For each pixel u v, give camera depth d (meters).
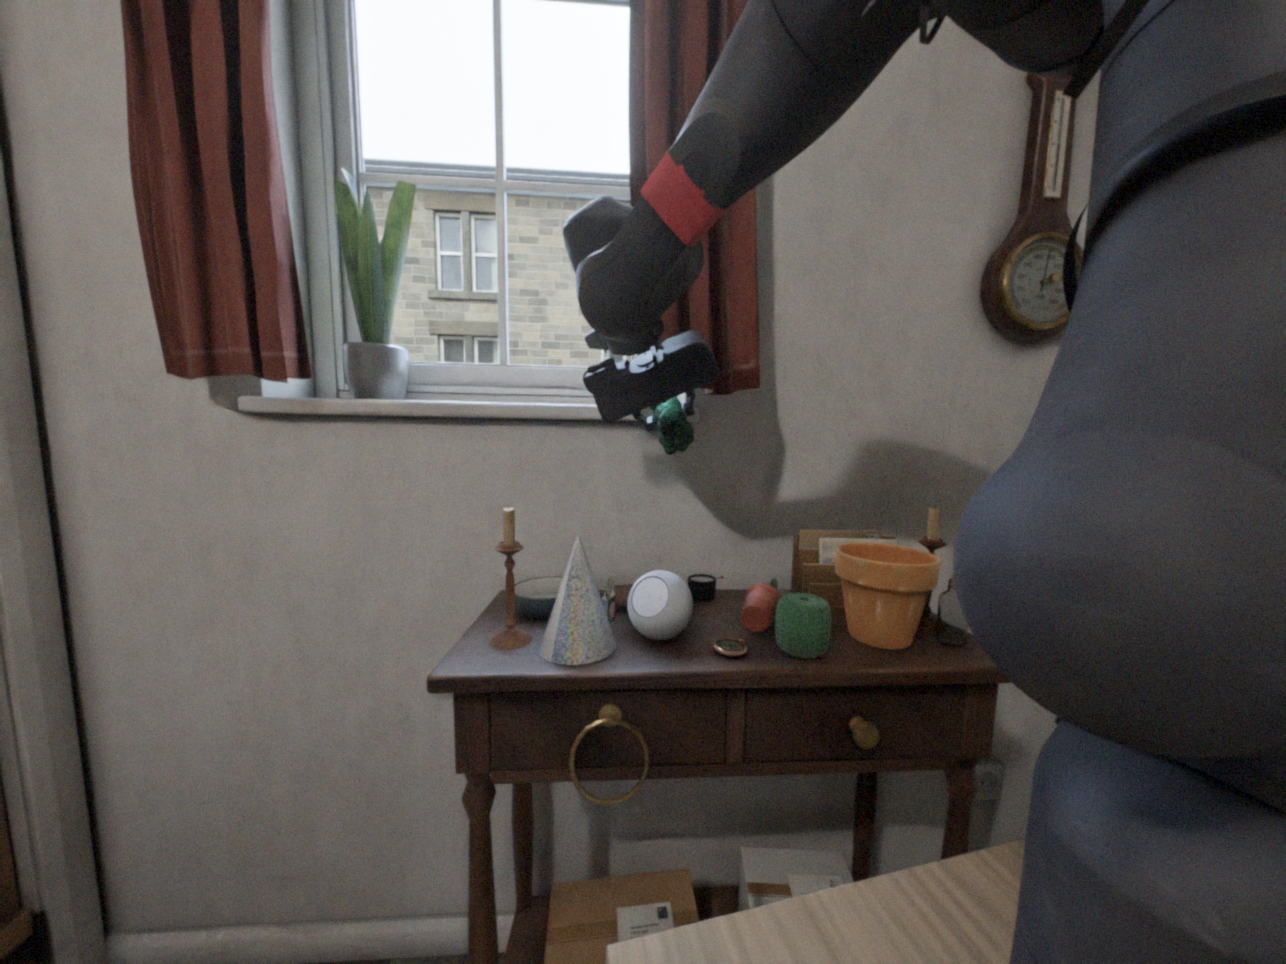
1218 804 0.178
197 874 0.956
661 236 0.425
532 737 0.611
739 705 0.628
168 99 0.725
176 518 0.875
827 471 0.950
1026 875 0.228
